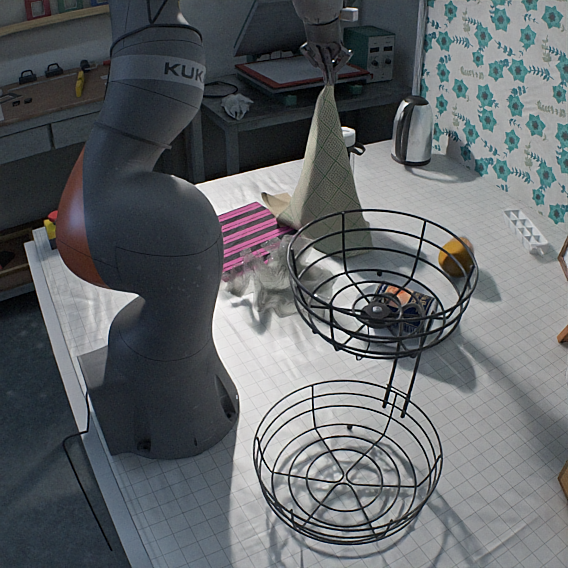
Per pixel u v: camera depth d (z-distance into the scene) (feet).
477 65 5.297
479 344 3.793
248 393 3.482
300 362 3.689
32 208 8.807
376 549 2.639
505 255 4.632
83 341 3.838
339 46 3.885
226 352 3.764
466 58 5.396
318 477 2.996
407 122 5.649
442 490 2.899
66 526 5.252
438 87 5.914
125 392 2.935
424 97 6.171
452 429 3.228
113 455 3.095
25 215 8.805
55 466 5.837
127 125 2.418
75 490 5.607
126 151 2.461
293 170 5.824
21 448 6.001
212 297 2.736
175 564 2.576
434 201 5.335
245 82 8.805
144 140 2.463
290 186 5.550
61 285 4.338
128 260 2.439
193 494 2.908
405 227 4.964
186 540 2.687
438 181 5.663
